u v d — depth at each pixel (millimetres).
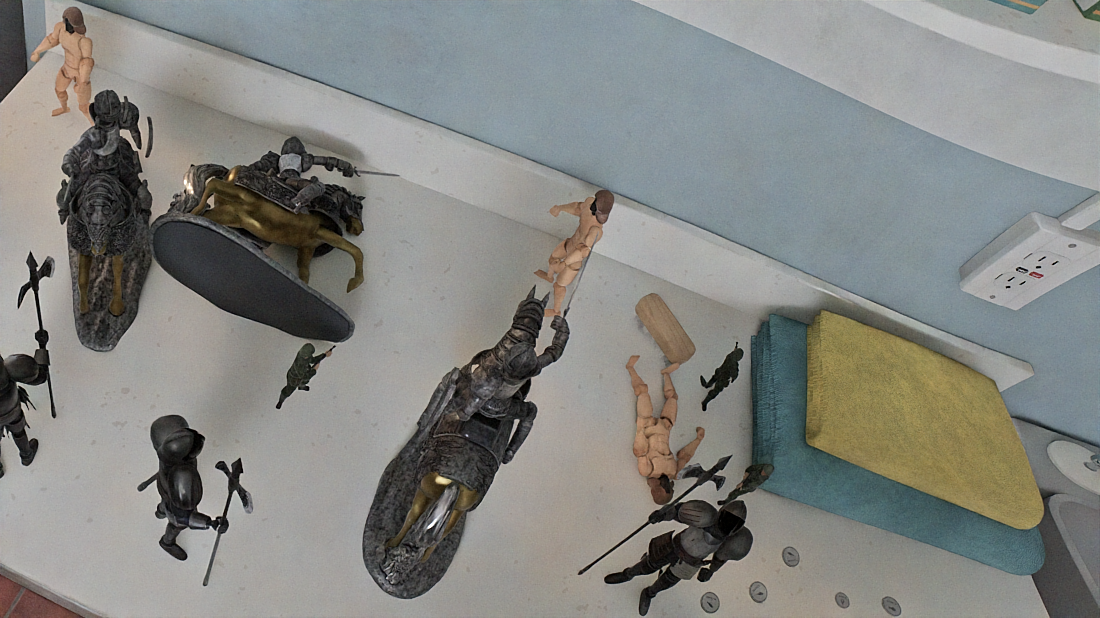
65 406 877
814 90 771
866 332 818
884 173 779
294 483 830
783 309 940
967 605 710
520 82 957
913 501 724
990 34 470
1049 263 709
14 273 985
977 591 720
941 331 848
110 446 850
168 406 883
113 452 846
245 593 754
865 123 758
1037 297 738
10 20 1255
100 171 855
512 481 831
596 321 967
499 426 704
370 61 1036
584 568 747
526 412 710
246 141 1139
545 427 873
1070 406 836
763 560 753
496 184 1042
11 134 1130
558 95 943
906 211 790
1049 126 659
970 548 711
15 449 842
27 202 1055
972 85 671
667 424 854
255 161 1116
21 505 803
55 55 1237
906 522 725
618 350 940
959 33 480
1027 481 688
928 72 687
